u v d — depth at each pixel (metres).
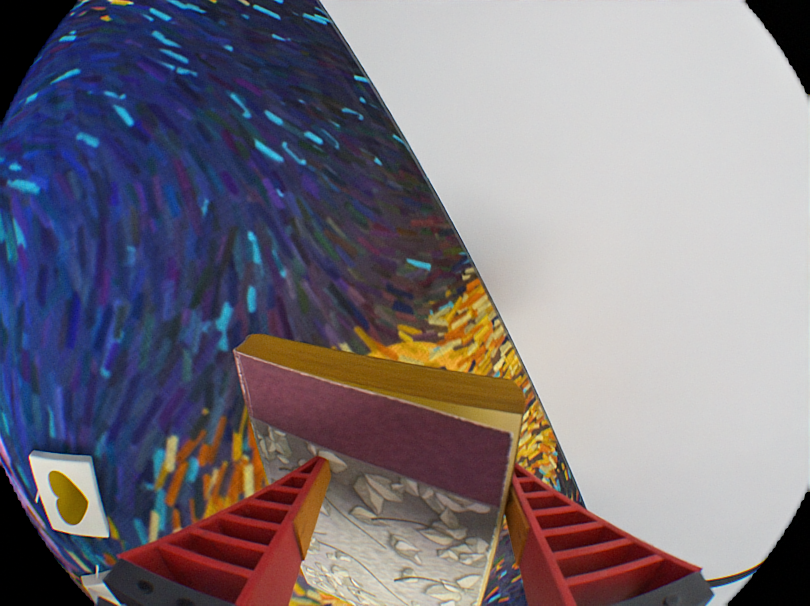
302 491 0.106
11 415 0.104
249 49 0.246
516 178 0.312
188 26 0.208
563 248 0.322
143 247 0.185
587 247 0.307
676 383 0.315
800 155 0.142
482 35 0.253
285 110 0.265
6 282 0.115
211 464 0.191
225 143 0.229
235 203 0.230
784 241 0.186
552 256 0.333
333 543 0.152
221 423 0.202
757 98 0.151
